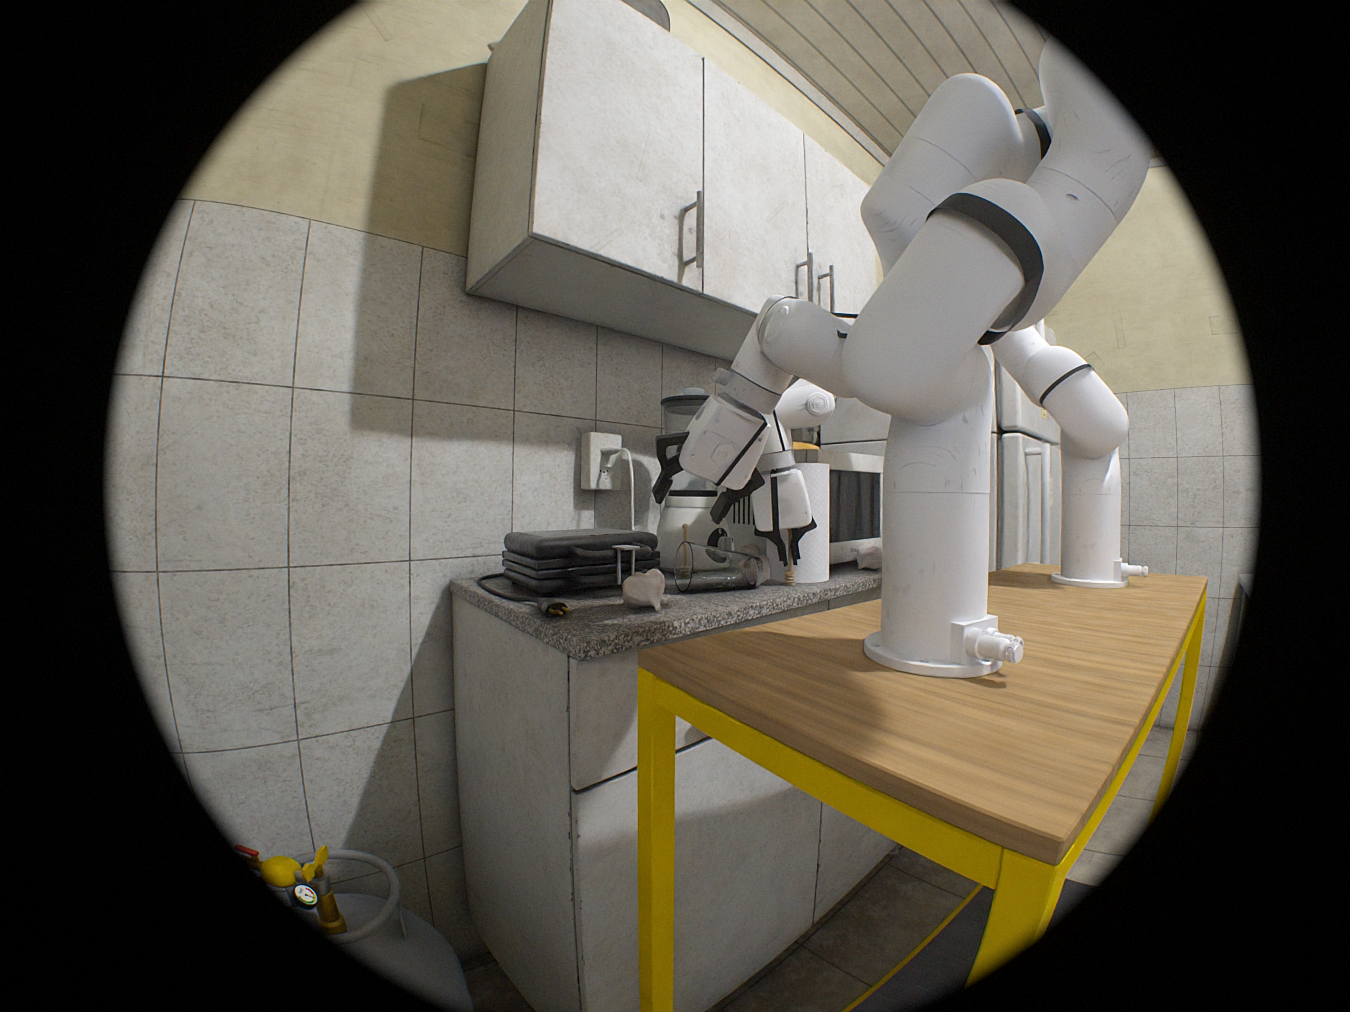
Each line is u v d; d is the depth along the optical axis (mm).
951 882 1169
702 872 727
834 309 1211
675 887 690
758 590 876
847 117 1938
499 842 777
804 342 503
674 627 663
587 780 597
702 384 1408
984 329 346
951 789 240
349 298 833
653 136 892
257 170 716
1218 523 1744
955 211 345
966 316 344
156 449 641
